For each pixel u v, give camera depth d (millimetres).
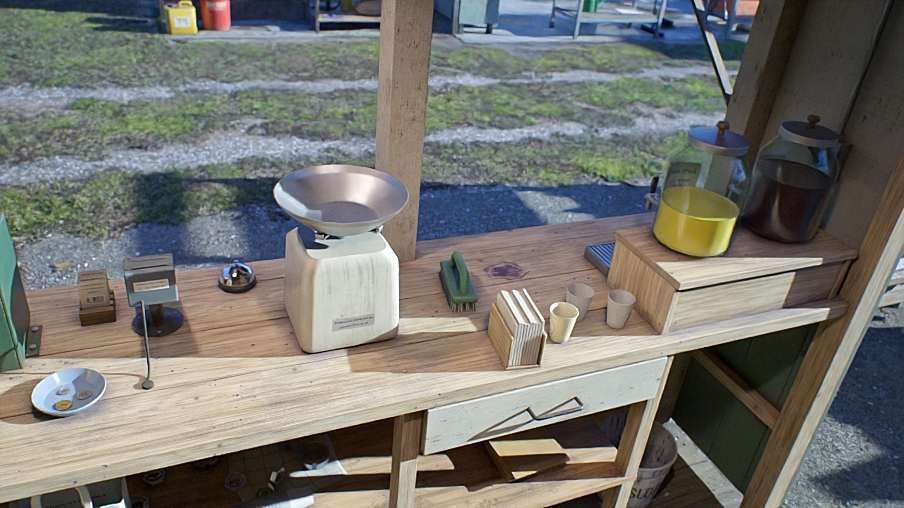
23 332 1379
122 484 1444
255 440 1264
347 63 6444
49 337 1423
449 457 1858
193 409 1288
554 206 4246
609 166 4833
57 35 6385
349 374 1410
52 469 1142
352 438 1885
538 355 1477
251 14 7521
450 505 1723
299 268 1380
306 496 1646
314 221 1290
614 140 5295
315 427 1305
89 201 3757
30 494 1134
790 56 1972
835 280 1804
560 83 6489
